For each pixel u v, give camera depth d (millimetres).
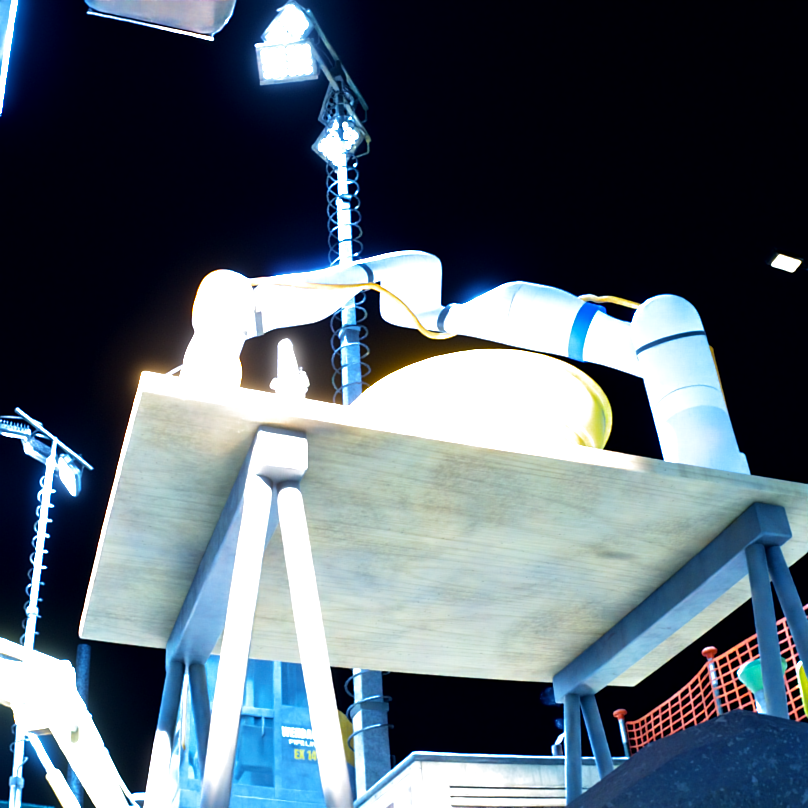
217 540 1016
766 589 1041
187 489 985
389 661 1345
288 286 1440
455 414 1085
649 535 1124
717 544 1133
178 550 1077
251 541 859
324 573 1136
